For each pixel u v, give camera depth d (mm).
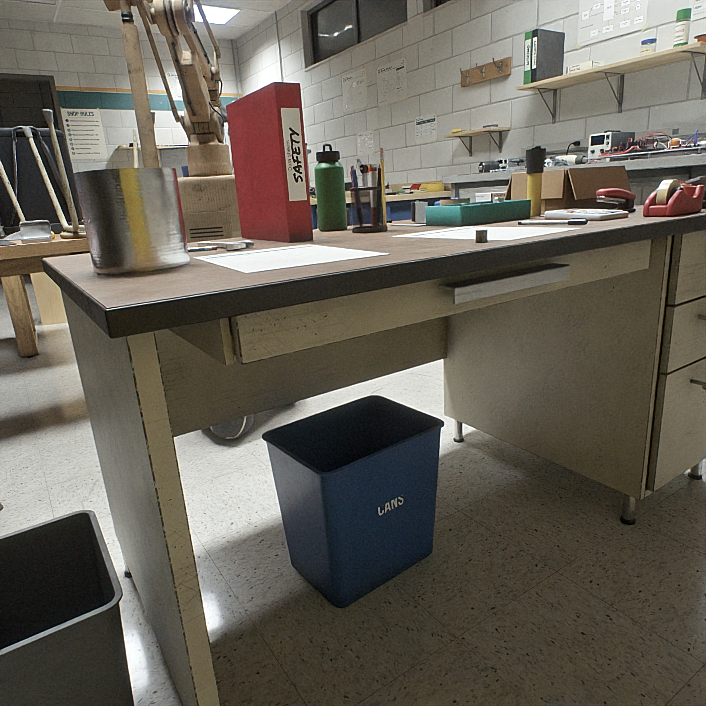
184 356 1259
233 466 1755
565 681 927
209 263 803
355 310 700
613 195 1232
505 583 1163
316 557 1126
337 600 1112
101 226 735
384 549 1152
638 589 1122
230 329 645
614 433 1290
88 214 740
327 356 1483
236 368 1339
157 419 584
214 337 649
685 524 1317
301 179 1057
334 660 1000
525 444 1538
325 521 1043
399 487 1131
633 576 1159
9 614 920
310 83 5892
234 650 1037
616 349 1240
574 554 1238
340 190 1300
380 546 1141
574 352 1336
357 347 1534
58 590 958
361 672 971
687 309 1167
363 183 4917
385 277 666
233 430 1881
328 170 1277
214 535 1399
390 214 4196
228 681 971
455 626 1059
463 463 1677
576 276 950
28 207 2424
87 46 6266
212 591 1198
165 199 757
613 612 1067
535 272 833
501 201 1335
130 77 1756
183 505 622
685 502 1405
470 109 4117
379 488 1093
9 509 1588
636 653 972
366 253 789
